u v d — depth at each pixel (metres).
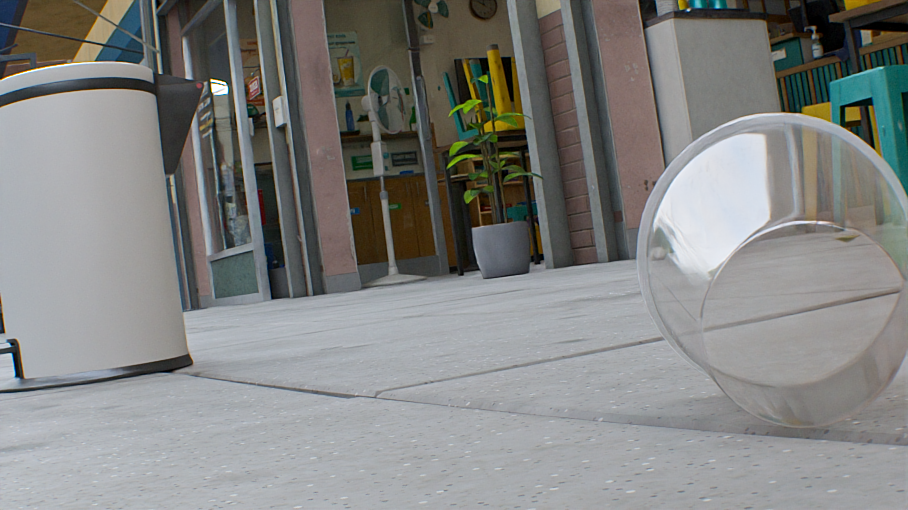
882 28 3.667
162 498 0.319
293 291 6.541
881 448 0.249
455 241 6.330
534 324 0.924
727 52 3.793
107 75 0.946
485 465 0.311
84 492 0.344
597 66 3.738
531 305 1.293
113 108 0.948
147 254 0.964
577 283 1.875
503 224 3.653
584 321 0.872
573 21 3.694
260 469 0.354
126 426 0.553
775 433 0.302
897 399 0.311
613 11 3.769
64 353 0.922
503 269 3.665
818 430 0.289
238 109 7.659
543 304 1.276
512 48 10.644
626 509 0.234
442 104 10.273
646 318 0.805
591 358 0.577
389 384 0.584
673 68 3.728
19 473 0.404
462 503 0.264
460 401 0.475
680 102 3.721
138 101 0.974
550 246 3.998
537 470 0.293
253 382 0.742
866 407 0.308
